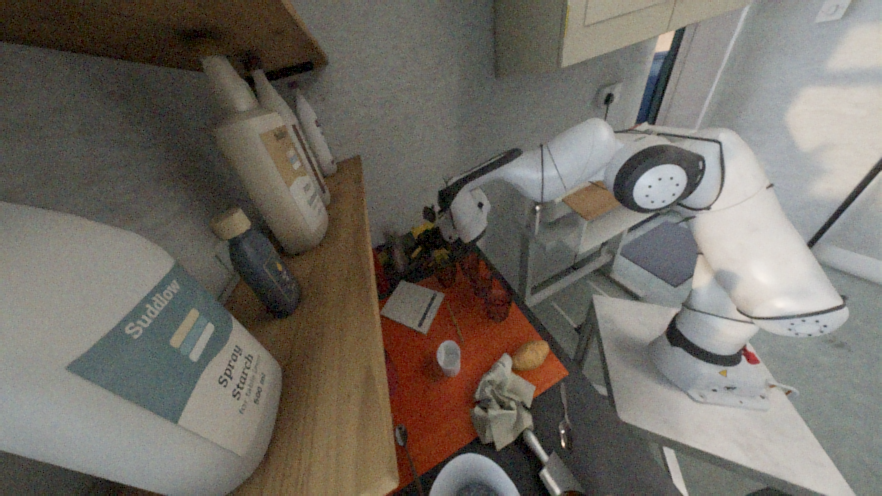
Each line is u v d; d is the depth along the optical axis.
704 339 0.509
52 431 0.087
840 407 0.964
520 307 0.661
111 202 0.226
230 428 0.139
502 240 1.427
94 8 0.177
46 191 0.184
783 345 1.166
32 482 0.141
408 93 0.863
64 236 0.099
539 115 1.127
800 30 1.284
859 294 1.259
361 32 0.734
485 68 0.930
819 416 0.959
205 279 0.303
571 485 0.373
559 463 0.391
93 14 0.184
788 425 0.494
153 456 0.111
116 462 0.103
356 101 0.811
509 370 0.504
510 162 0.484
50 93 0.205
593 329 0.881
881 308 1.189
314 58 0.594
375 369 0.191
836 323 0.332
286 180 0.328
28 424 0.083
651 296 1.522
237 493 0.148
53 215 0.101
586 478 0.382
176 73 0.364
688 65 1.654
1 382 0.076
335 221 0.447
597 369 1.274
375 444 0.151
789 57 1.339
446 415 0.498
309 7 0.666
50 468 0.149
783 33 1.335
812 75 1.289
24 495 0.137
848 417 0.939
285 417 0.178
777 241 0.361
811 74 1.291
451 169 1.073
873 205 1.233
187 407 0.120
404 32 0.777
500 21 0.830
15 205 0.094
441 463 0.439
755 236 0.369
